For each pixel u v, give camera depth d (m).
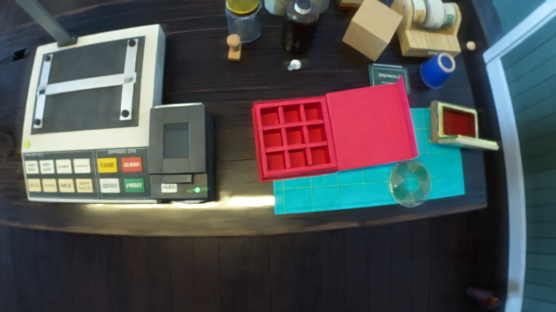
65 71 0.671
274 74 0.772
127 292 1.518
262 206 0.711
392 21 0.695
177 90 0.764
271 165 0.722
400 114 0.653
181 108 0.622
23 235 1.563
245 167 0.728
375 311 1.498
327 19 0.804
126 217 0.704
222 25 0.800
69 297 1.498
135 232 0.698
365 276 1.539
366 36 0.712
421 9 0.702
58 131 0.641
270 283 1.537
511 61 1.511
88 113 0.649
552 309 1.019
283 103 0.699
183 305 1.510
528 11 1.335
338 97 0.693
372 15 0.697
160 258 1.559
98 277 1.530
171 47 0.788
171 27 0.800
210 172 0.643
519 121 1.499
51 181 0.641
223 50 0.785
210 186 0.631
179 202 0.660
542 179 1.291
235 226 0.702
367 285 1.529
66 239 1.568
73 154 0.637
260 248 1.573
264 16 0.805
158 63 0.697
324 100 0.700
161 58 0.720
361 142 0.665
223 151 0.735
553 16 1.053
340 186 0.718
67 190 0.644
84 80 0.660
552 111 1.191
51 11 1.873
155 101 0.675
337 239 1.580
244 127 0.746
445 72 0.696
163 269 1.548
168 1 0.818
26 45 0.802
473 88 1.750
